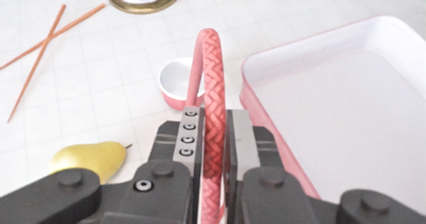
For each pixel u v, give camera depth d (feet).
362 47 1.910
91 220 0.241
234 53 1.947
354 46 1.869
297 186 0.252
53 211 0.223
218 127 0.371
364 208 0.231
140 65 1.923
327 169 1.538
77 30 2.095
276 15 2.106
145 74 1.886
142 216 0.199
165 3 2.155
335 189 1.487
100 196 0.254
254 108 1.596
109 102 1.791
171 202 0.234
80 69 1.922
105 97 1.810
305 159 1.569
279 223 0.217
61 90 1.845
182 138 0.321
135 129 1.696
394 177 1.507
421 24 2.021
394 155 1.564
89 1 2.240
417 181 1.493
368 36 1.843
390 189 1.478
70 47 2.018
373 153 1.573
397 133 1.625
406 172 1.518
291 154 1.371
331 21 2.061
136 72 1.896
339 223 0.237
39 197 0.236
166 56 1.953
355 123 1.663
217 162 0.383
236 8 2.153
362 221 0.220
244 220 0.241
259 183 0.255
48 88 1.856
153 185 0.249
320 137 1.628
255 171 0.269
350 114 1.691
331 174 1.525
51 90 1.848
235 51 1.956
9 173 1.590
